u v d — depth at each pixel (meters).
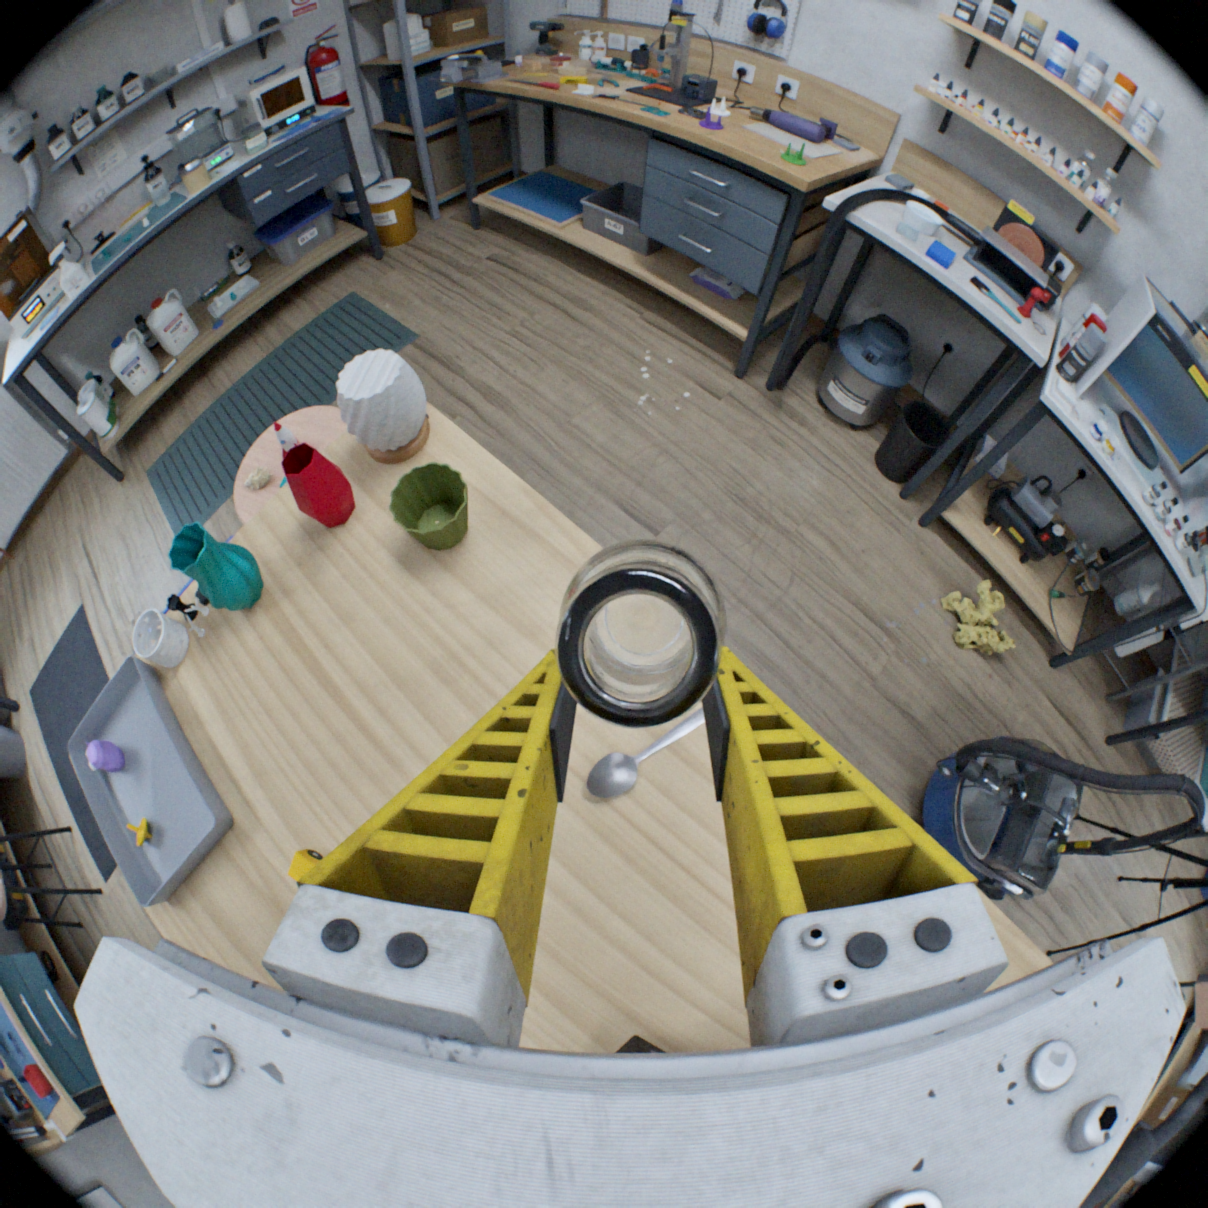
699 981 0.476
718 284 1.693
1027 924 1.231
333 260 2.084
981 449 1.584
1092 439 0.893
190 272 1.668
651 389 1.812
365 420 0.558
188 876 0.474
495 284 1.989
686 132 1.060
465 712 0.563
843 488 1.716
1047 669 1.534
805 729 0.080
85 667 1.398
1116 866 1.268
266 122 1.113
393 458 0.644
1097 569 1.530
